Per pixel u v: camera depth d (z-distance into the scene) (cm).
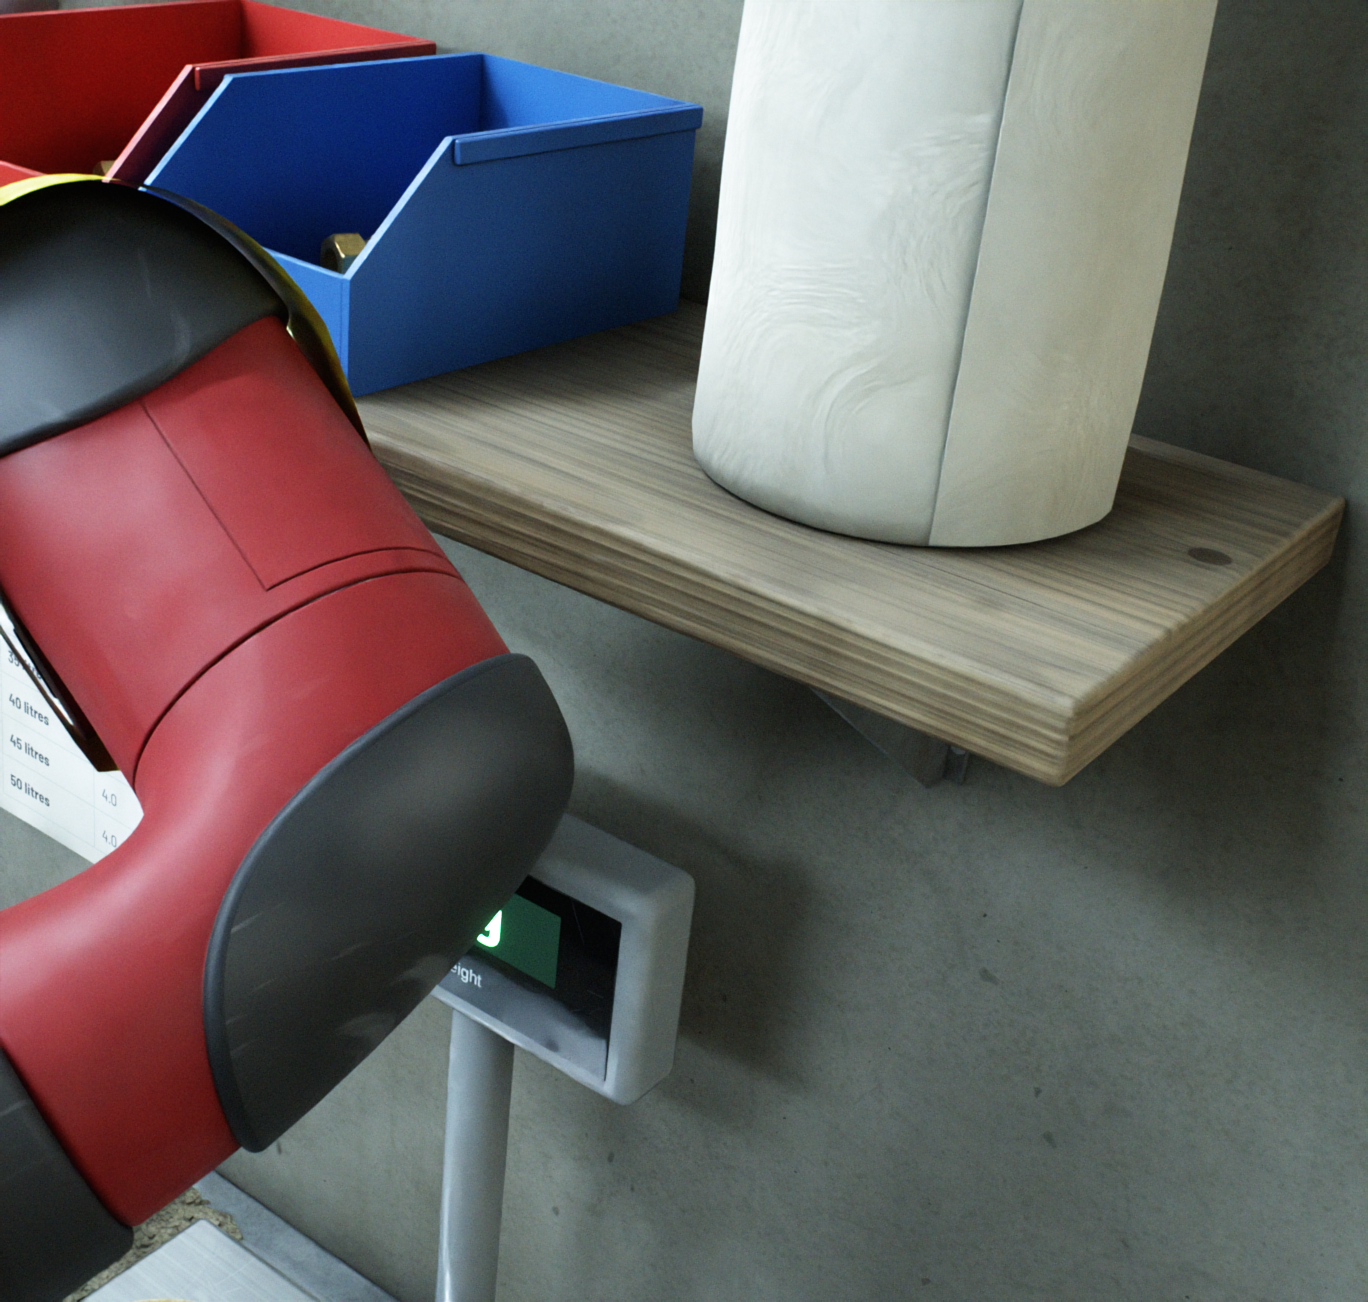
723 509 52.0
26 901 36.1
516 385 59.9
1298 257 57.1
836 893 75.8
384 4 76.0
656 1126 86.6
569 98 69.0
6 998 33.6
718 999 81.7
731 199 50.6
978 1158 75.5
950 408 48.8
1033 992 71.4
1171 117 47.6
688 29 67.7
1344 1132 65.2
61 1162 33.3
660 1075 74.7
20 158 71.0
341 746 36.3
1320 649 60.4
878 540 50.7
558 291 63.3
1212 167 57.8
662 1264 89.4
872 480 49.8
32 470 39.3
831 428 49.7
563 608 80.2
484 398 58.5
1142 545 52.6
